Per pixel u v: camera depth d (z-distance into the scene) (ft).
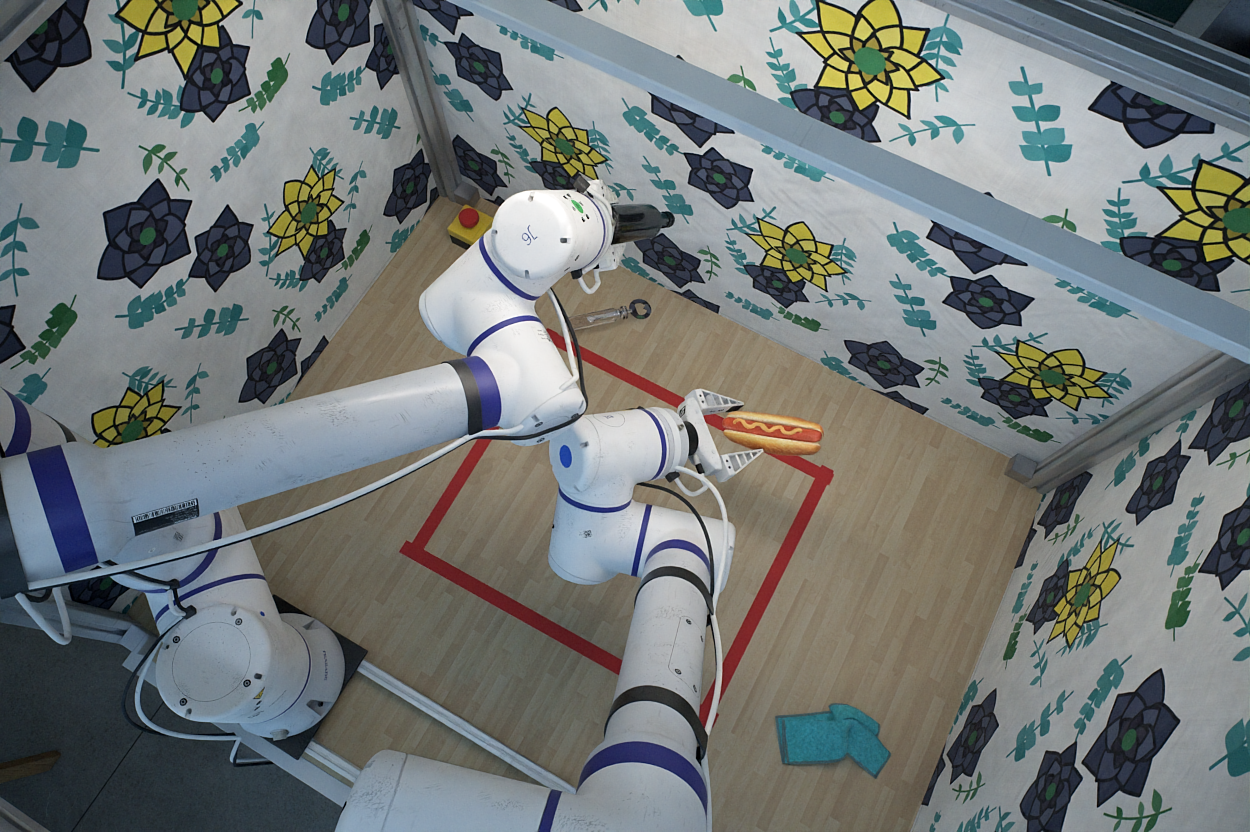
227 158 4.007
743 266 5.060
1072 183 3.343
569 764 4.741
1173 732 2.876
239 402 5.025
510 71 4.581
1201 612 3.067
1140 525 3.855
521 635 4.981
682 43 3.764
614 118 4.471
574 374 3.345
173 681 3.906
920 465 5.365
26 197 3.179
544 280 3.351
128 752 7.522
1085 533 4.394
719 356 5.612
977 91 3.204
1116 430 4.345
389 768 2.120
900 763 4.759
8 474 2.377
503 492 5.278
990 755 4.154
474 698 4.857
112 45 3.201
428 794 2.067
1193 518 3.444
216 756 7.518
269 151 4.242
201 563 3.981
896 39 3.190
